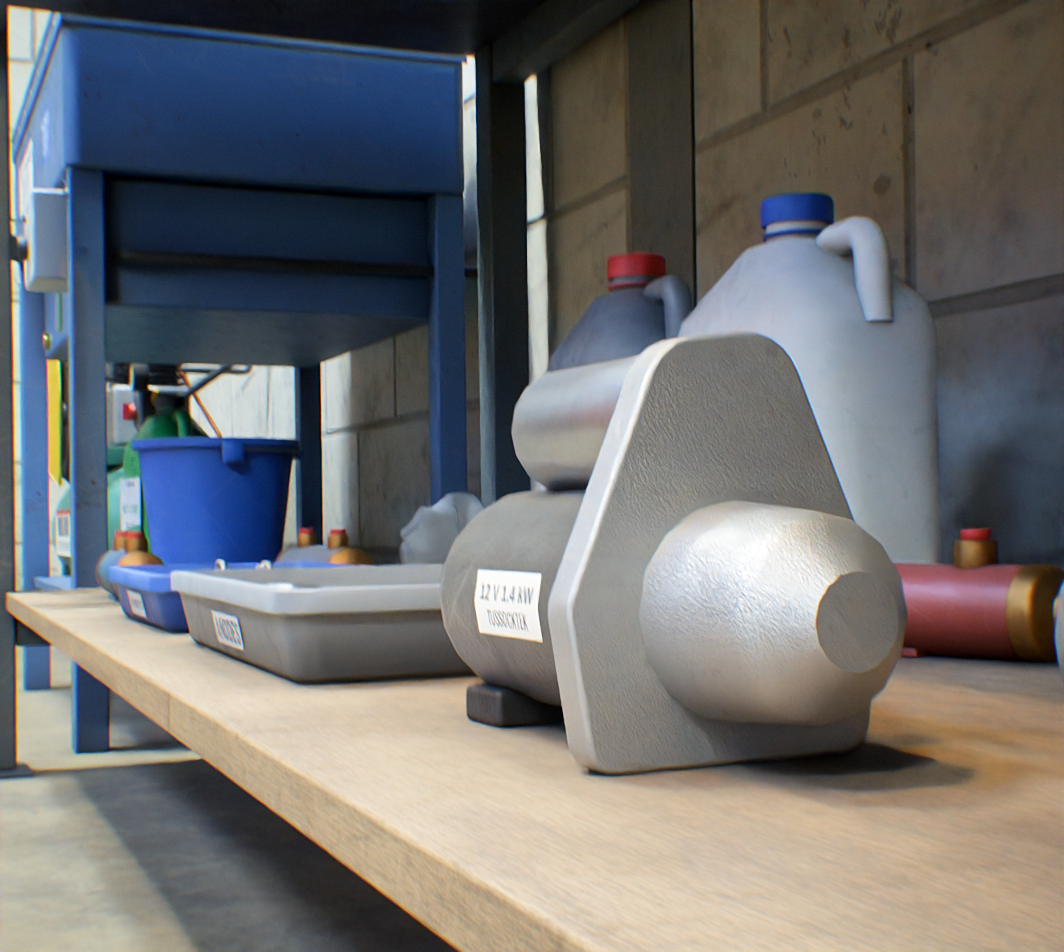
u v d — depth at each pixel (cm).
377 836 40.4
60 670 290.9
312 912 110.0
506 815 40.3
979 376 120.9
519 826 38.9
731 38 156.1
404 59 203.4
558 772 46.9
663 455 47.0
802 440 49.3
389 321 211.1
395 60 203.0
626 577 46.4
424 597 73.1
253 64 195.9
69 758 183.1
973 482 121.6
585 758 46.1
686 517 47.3
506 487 193.4
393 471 261.9
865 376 97.7
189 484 207.0
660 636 45.8
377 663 73.2
